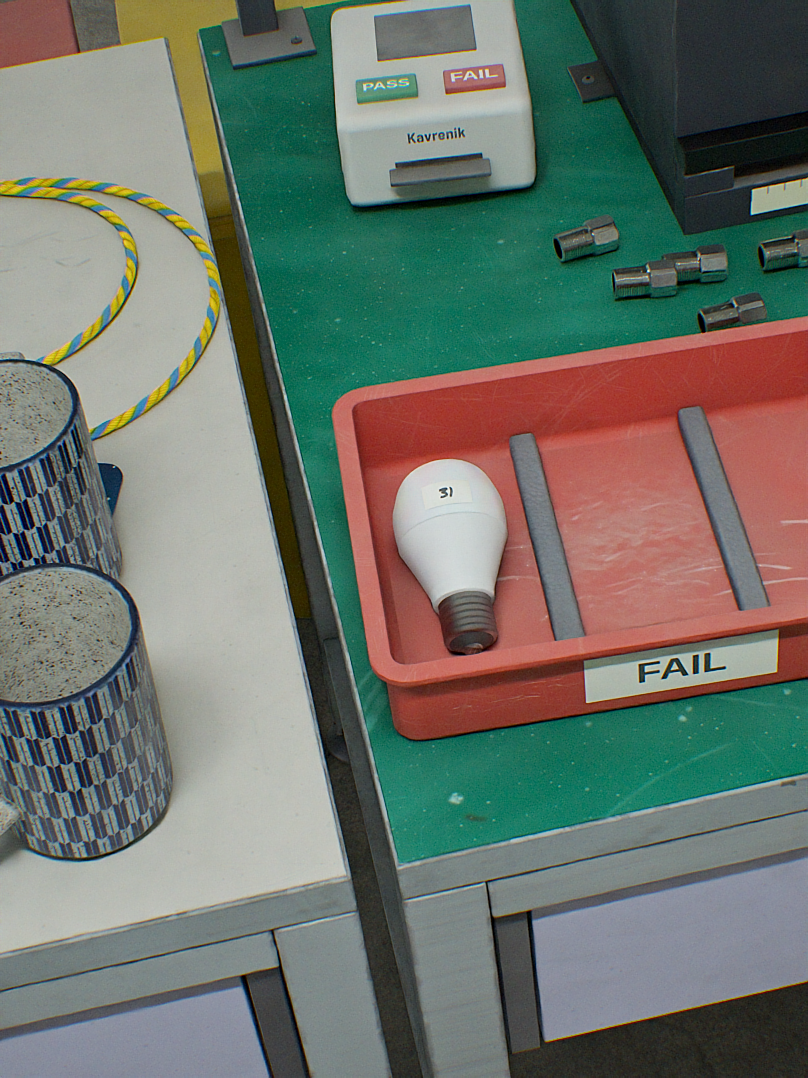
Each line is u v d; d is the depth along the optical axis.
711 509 1.046
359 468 1.034
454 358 1.168
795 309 1.169
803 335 1.077
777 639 0.956
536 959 1.021
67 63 1.420
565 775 0.958
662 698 0.976
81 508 1.007
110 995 0.959
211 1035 1.010
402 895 0.949
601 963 1.033
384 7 1.299
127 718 0.896
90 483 1.010
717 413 1.106
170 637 1.042
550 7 1.409
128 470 1.130
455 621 0.992
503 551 1.055
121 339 1.209
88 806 0.917
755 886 1.013
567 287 1.202
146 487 1.120
